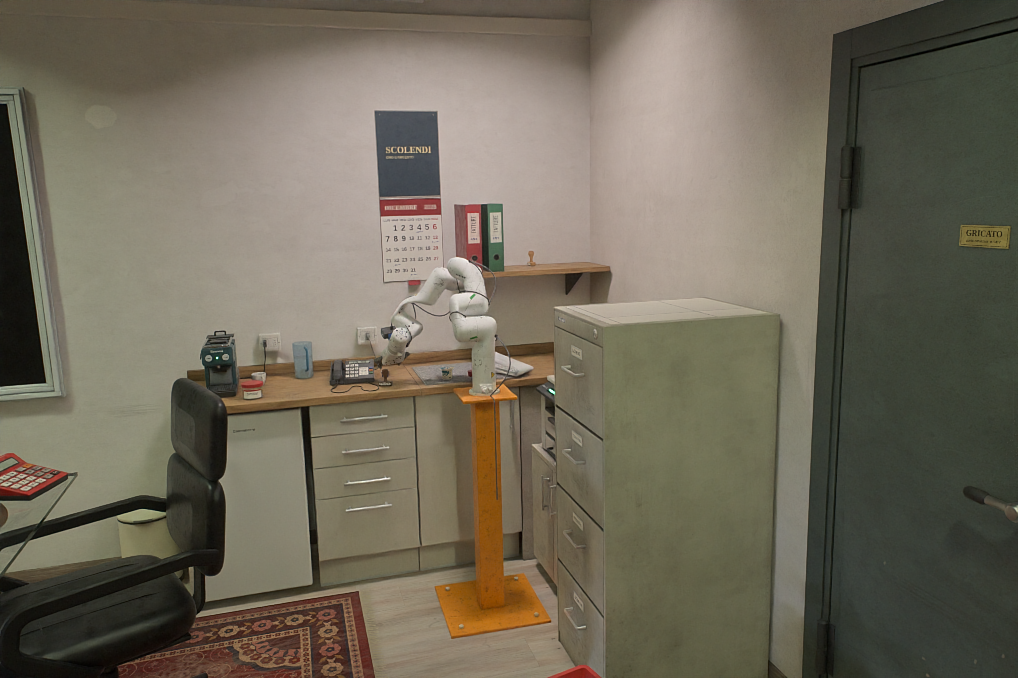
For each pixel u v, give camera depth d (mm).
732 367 2519
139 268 3534
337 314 3808
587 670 2512
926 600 2054
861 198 2178
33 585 2488
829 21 2252
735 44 2706
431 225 3854
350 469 3404
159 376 3633
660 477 2514
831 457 2372
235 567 3346
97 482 3637
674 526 2559
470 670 2876
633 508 2505
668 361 2451
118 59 3377
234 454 3266
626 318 2505
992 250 1788
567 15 3874
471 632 3100
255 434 3275
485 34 3780
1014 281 1741
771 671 2750
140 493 3697
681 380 2476
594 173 3986
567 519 2834
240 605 3381
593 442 2528
